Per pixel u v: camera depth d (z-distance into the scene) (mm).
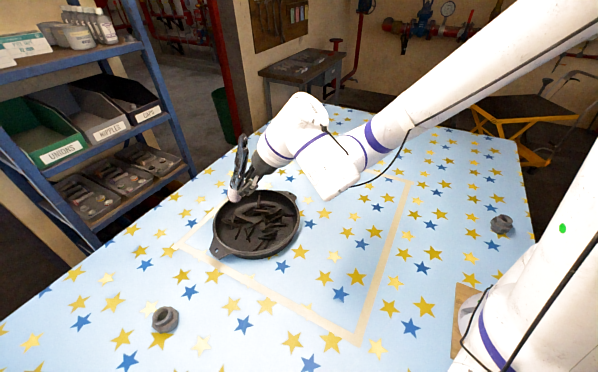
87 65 1233
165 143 3028
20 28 1012
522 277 319
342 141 563
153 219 960
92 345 641
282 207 989
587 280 235
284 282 763
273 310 701
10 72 731
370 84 4135
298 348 631
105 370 601
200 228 924
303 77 2168
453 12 3144
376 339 644
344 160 535
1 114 1003
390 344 635
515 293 331
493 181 1103
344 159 536
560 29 283
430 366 599
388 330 659
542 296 282
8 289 1666
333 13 3256
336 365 603
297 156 555
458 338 632
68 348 637
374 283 757
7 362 615
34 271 1763
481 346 374
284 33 2469
